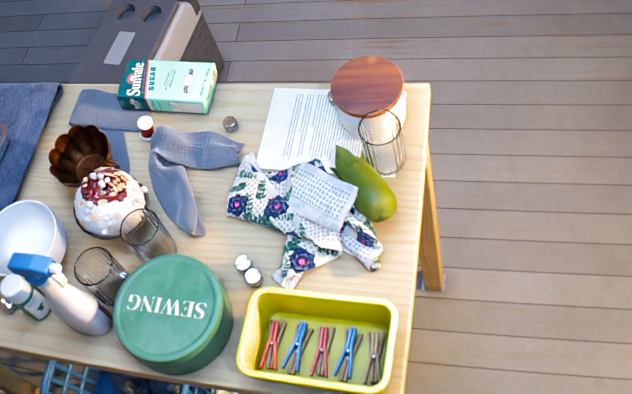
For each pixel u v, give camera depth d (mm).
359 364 1014
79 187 1258
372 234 1101
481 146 2030
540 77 2094
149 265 1144
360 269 1103
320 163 1210
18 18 3040
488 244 1856
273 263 1156
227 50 2558
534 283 1755
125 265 1240
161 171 1303
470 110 2109
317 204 1148
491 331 1722
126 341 1077
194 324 1061
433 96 2180
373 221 1107
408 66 2274
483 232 1880
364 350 1024
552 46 2142
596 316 1654
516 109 2060
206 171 1303
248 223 1214
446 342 1744
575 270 1737
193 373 1088
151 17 2260
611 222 1774
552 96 2044
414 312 1817
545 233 1820
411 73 2255
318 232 1137
